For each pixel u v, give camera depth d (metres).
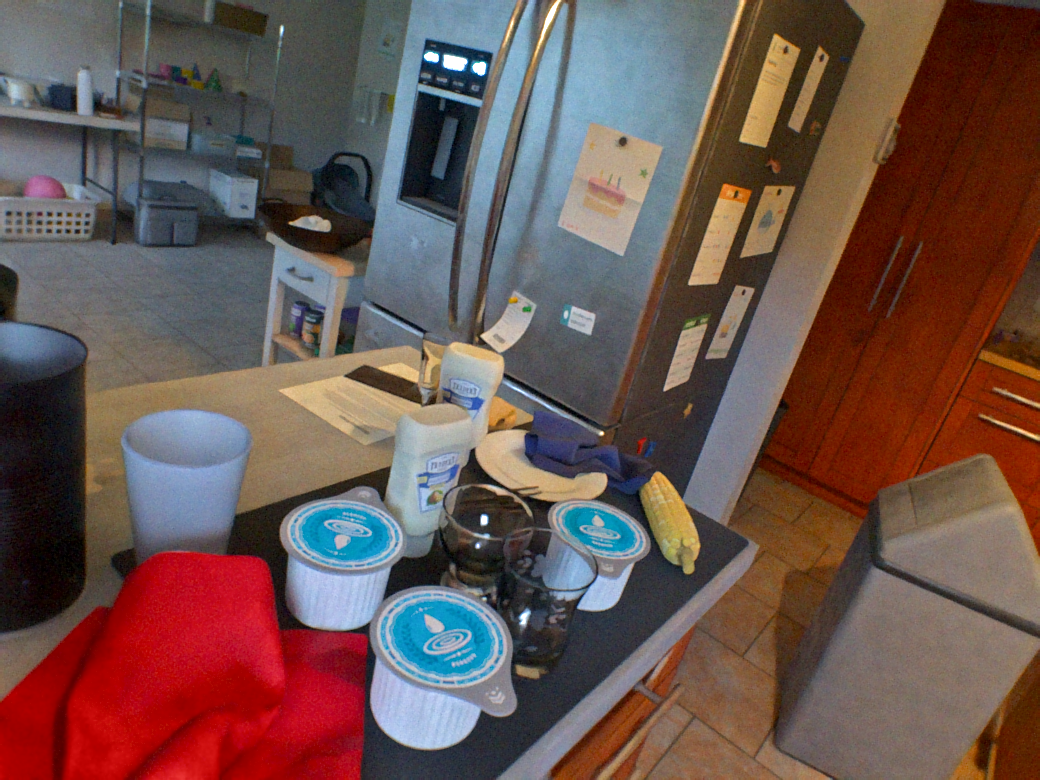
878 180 2.843
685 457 2.199
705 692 1.898
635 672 0.611
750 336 2.168
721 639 2.126
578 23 1.493
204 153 4.512
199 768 0.330
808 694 1.686
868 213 2.885
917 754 1.602
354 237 2.068
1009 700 2.184
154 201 4.207
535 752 0.495
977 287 2.686
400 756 0.463
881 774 1.652
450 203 1.941
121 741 0.396
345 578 0.528
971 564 1.452
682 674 1.942
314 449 0.802
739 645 2.120
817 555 2.756
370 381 1.000
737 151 1.532
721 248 1.696
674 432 2.011
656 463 2.004
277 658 0.449
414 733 0.464
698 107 1.360
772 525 2.899
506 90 1.638
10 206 3.676
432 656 0.461
